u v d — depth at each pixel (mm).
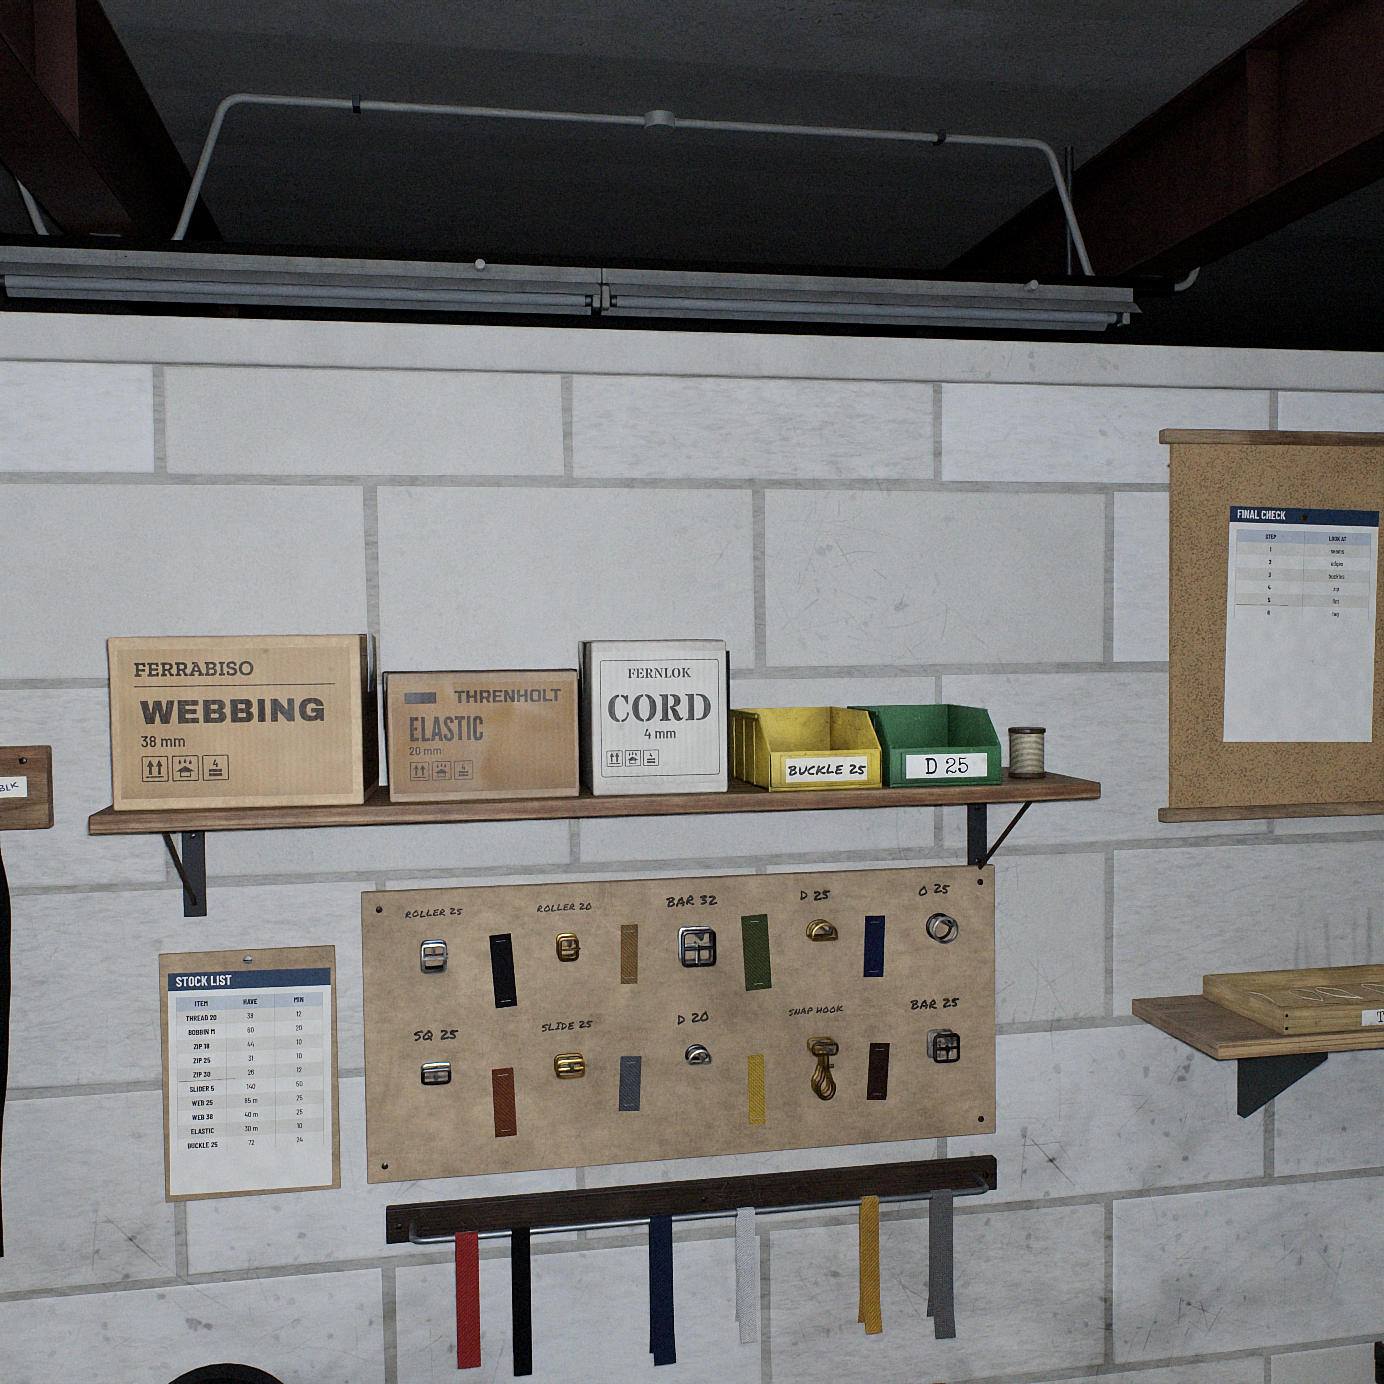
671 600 1617
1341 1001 1675
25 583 1488
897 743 1642
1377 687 1773
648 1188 1621
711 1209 1635
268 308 4688
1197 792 1733
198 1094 1533
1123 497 1716
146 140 3099
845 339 1629
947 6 2515
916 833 1684
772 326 5046
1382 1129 1819
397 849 1570
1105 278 3198
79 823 1506
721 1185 1636
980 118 3061
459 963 1572
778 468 1634
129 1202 1533
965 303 3057
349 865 1561
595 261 2983
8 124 2197
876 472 1656
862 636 1661
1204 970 1761
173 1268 1545
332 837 1556
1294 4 2525
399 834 1569
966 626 1685
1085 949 1731
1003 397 1682
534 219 3742
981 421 1677
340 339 1524
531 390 1578
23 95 2083
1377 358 1757
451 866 1582
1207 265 4295
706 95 2914
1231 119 2860
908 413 1660
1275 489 1736
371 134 3107
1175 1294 1771
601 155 3258
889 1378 1705
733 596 1630
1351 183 2565
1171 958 1752
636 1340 1645
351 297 2887
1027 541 1695
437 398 1559
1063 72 2815
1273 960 1779
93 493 1497
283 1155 1552
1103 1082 1742
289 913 1551
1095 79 2852
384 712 1460
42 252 2754
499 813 1380
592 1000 1602
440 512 1565
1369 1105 1814
